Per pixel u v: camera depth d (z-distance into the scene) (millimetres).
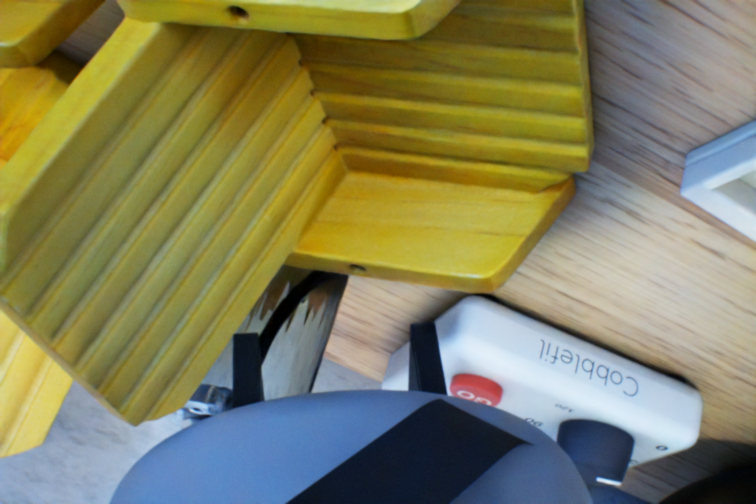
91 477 408
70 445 408
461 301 349
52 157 200
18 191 197
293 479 145
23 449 349
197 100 230
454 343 341
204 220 247
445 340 346
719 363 350
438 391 177
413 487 139
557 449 164
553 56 231
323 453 148
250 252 268
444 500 138
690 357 352
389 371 393
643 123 254
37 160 200
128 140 216
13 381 348
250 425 155
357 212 287
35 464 401
